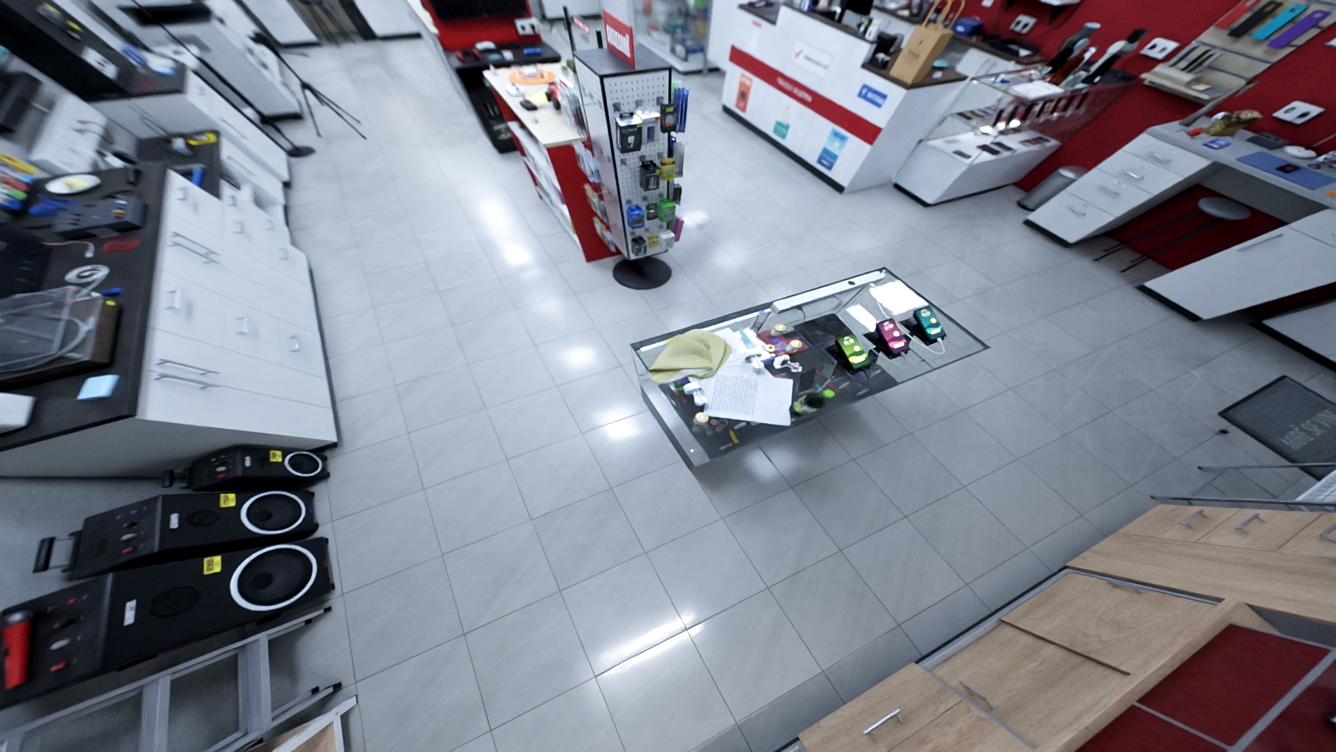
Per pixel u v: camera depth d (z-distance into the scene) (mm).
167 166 1736
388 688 1355
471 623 1469
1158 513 1685
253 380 1531
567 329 2276
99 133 2003
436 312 2310
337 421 1900
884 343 1134
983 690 1198
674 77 4327
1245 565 1229
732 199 3069
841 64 2572
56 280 1314
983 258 2784
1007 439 1987
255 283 1858
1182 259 2713
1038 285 2647
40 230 1446
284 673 1367
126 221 1429
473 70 2872
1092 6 2467
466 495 1729
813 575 1604
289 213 2764
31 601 931
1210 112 2297
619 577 1573
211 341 1456
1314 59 1952
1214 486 1890
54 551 1120
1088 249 2890
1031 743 988
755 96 3403
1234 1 2053
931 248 2824
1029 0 2688
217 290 1620
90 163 1858
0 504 1079
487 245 2656
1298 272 2032
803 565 1624
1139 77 2455
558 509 1711
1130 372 2260
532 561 1593
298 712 1312
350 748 1269
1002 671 1239
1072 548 1703
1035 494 1833
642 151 1509
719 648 1455
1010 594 1594
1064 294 2607
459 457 1824
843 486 1818
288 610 1469
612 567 1594
